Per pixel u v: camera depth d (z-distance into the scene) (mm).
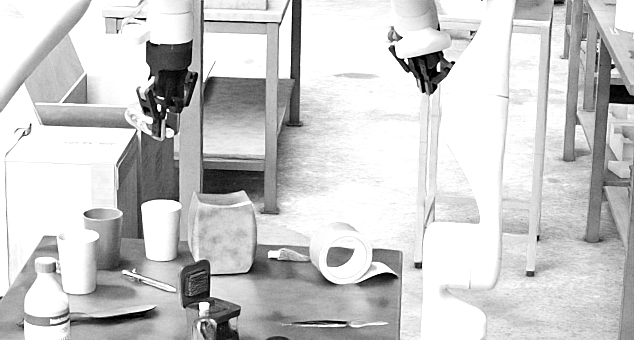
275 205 5708
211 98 6425
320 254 2989
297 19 6690
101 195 4273
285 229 4334
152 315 2852
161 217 3080
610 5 5383
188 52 2673
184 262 3110
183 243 3213
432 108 5433
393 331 2808
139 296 2937
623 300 4533
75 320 2800
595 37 7070
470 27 4983
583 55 7436
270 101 5604
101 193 4272
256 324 2825
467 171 2318
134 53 5268
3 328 2776
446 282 2305
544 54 4967
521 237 5141
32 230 4316
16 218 4309
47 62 4894
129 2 5573
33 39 2351
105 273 3043
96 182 4264
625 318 4547
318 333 2793
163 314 2858
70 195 4282
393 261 3142
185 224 3910
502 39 2318
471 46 2336
